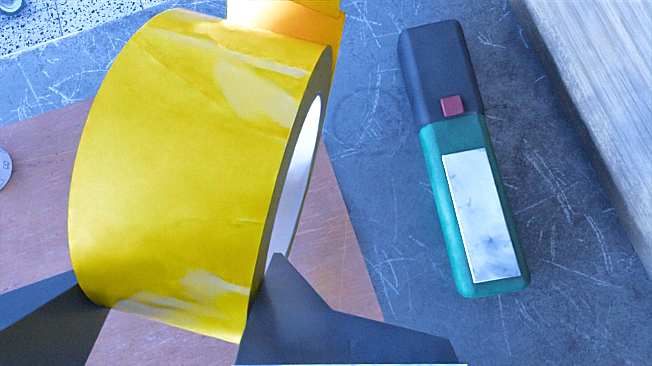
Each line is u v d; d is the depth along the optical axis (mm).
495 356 321
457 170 324
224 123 86
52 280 104
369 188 360
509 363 319
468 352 323
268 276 107
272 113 87
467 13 388
